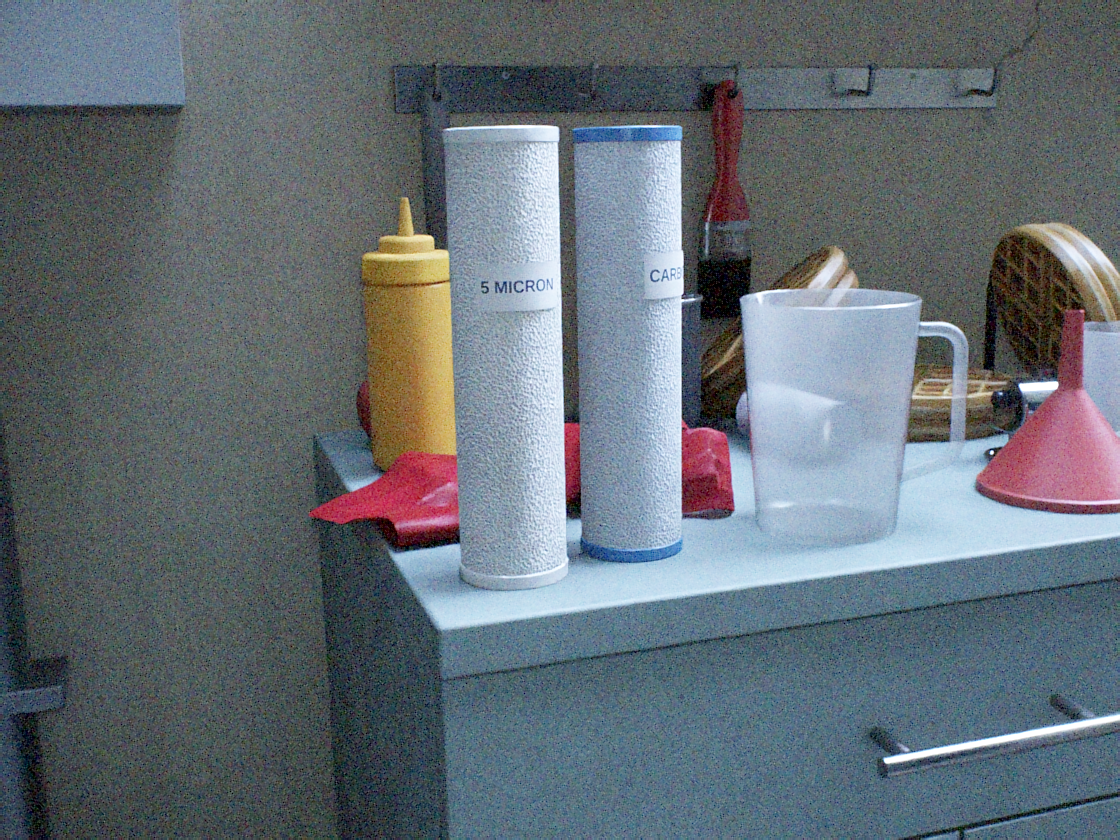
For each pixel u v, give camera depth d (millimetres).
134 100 867
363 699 925
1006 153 1288
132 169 1027
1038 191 1309
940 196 1273
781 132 1204
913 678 736
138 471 1073
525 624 646
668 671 683
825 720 722
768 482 899
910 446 1001
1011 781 775
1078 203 1328
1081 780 793
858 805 741
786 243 1228
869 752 736
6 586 995
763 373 1017
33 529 1055
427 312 914
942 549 737
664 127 682
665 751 692
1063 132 1305
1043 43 1278
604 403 712
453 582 698
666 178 689
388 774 836
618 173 682
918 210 1268
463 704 648
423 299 910
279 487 1114
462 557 700
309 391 1107
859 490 872
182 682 1119
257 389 1092
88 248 1027
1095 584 767
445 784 655
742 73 1176
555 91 1122
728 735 703
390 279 905
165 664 1111
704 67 1163
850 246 1251
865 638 720
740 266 1193
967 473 912
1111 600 773
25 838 1033
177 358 1066
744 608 686
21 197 1005
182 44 1021
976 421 1020
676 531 738
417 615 683
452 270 666
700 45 1162
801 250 1234
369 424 1011
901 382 1075
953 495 854
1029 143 1295
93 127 1012
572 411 1173
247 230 1064
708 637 683
